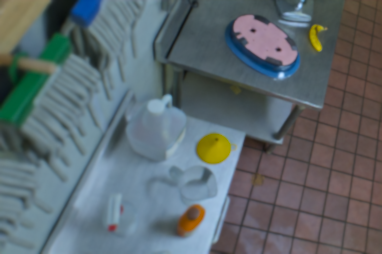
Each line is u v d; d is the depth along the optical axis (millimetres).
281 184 2337
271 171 2351
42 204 720
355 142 2665
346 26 3133
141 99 1569
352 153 2620
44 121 604
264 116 2221
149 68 1524
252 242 2128
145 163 1313
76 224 1165
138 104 1394
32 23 618
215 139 1349
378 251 2371
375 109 2858
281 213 2258
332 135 2623
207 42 1613
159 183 1301
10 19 561
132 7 779
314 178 2433
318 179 2440
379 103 2898
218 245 2059
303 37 1815
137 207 1244
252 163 2330
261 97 2270
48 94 611
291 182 2367
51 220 1049
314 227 2292
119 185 1254
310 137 2555
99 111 1116
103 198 1221
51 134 629
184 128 1295
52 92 616
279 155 2420
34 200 681
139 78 1430
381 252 2375
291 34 1796
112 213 969
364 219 2432
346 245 2314
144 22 1256
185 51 1558
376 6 3378
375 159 2665
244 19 1657
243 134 1489
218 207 1335
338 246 2296
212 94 2165
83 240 1153
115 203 983
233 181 2240
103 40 708
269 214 2230
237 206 2185
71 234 1149
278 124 2231
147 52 1415
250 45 1608
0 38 554
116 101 1252
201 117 2081
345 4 3244
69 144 989
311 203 2353
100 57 737
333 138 2615
